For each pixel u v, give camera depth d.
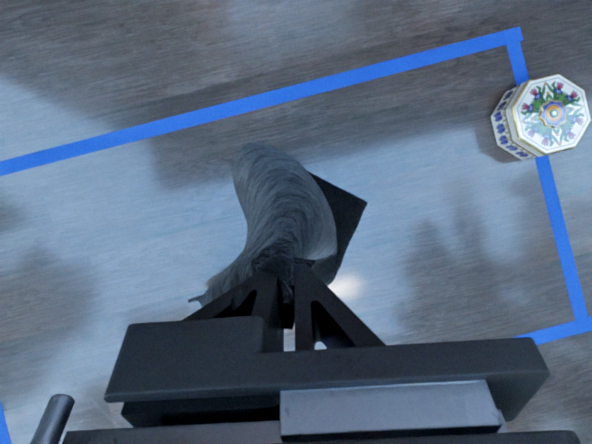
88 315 0.443
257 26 0.442
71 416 0.445
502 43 0.450
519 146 0.424
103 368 0.445
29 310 0.441
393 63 0.447
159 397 0.077
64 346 0.443
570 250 0.457
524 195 0.455
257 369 0.077
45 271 0.441
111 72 0.438
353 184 0.449
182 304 0.446
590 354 0.461
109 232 0.442
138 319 0.445
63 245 0.440
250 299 0.116
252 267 0.131
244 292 0.114
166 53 0.439
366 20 0.445
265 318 0.096
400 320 0.454
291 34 0.443
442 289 0.454
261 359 0.078
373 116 0.448
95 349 0.444
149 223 0.443
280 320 0.120
